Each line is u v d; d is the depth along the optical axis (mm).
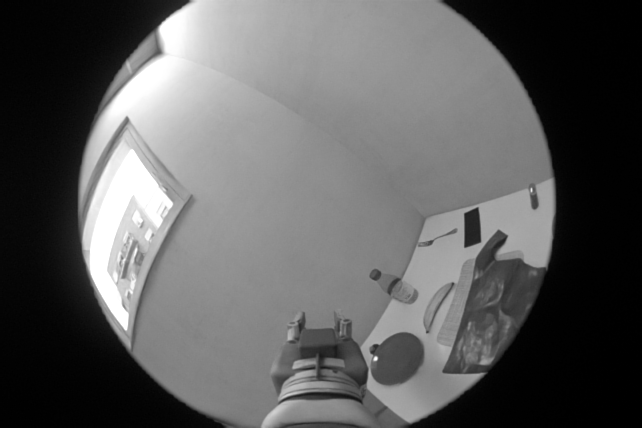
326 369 94
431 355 267
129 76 386
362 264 614
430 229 653
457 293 350
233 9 246
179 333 363
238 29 347
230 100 600
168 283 405
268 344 460
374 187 695
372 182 697
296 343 144
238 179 554
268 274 521
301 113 655
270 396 379
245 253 515
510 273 198
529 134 135
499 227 315
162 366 248
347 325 191
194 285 439
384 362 372
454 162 424
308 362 100
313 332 134
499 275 233
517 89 92
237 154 569
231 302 465
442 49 185
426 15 125
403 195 725
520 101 106
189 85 554
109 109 329
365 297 591
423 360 274
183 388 235
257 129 607
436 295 391
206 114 559
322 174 641
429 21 137
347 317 557
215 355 385
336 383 73
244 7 241
